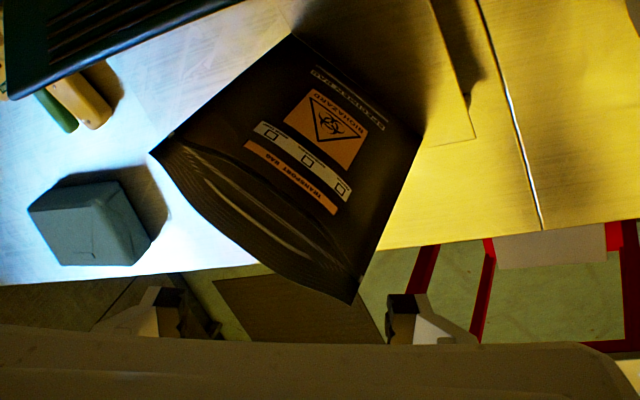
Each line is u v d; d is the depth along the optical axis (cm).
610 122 49.9
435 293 191.7
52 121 75.3
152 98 58.9
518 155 55.3
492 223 60.9
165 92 57.8
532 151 54.5
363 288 201.7
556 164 54.3
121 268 89.1
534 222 59.0
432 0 49.5
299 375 15.1
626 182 52.6
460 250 177.8
